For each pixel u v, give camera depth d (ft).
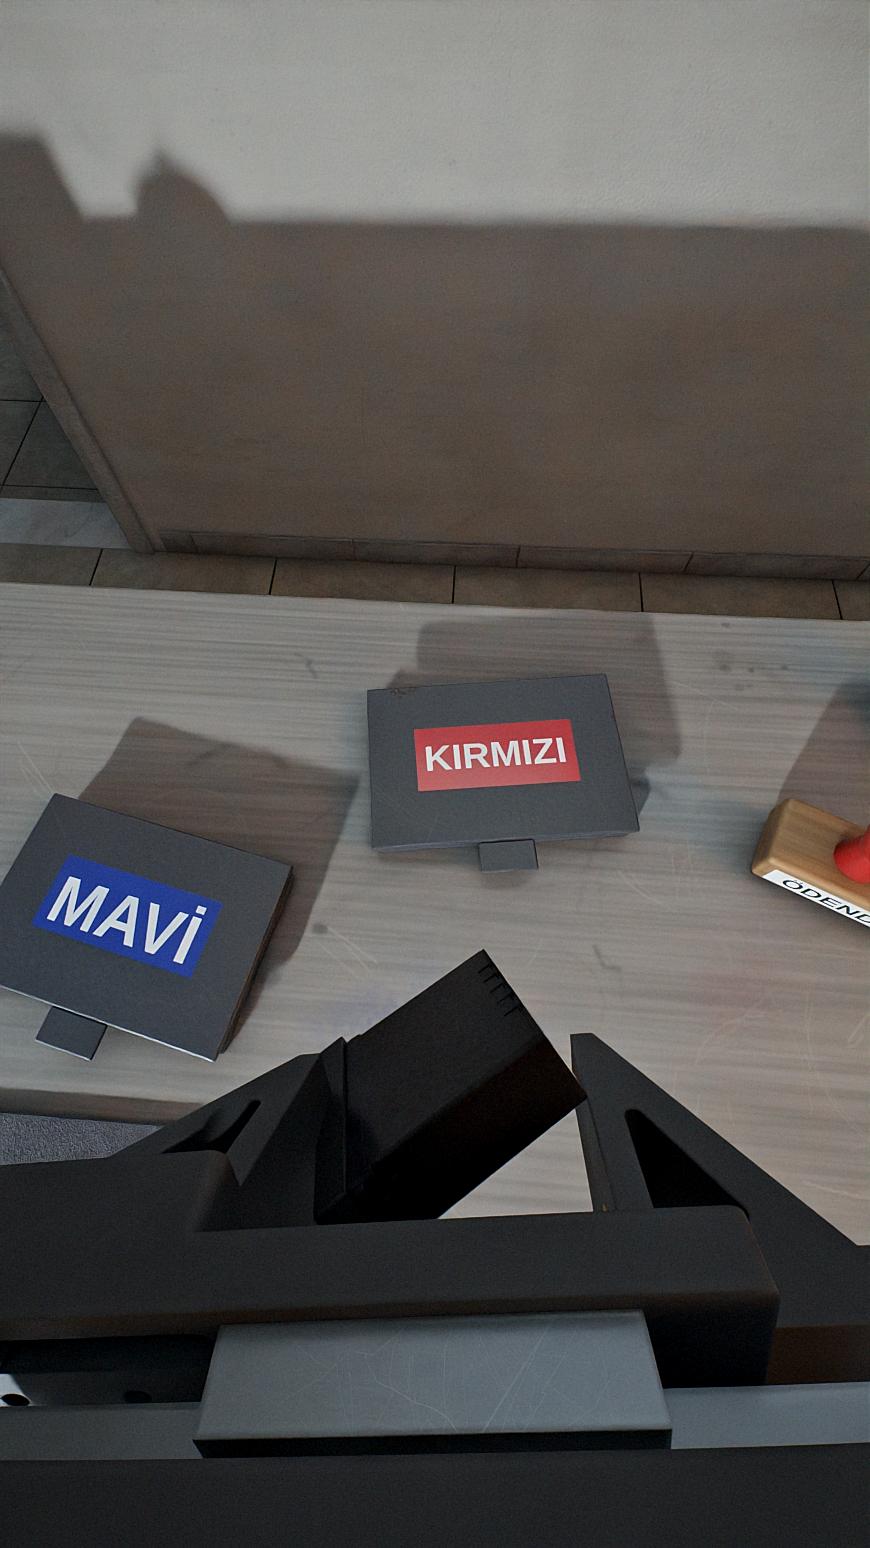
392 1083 0.376
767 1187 0.284
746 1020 0.797
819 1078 0.769
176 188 3.011
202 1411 0.182
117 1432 0.194
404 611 1.068
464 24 2.461
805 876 0.799
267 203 3.036
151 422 4.158
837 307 3.250
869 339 3.376
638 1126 0.333
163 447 4.325
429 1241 0.206
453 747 0.907
